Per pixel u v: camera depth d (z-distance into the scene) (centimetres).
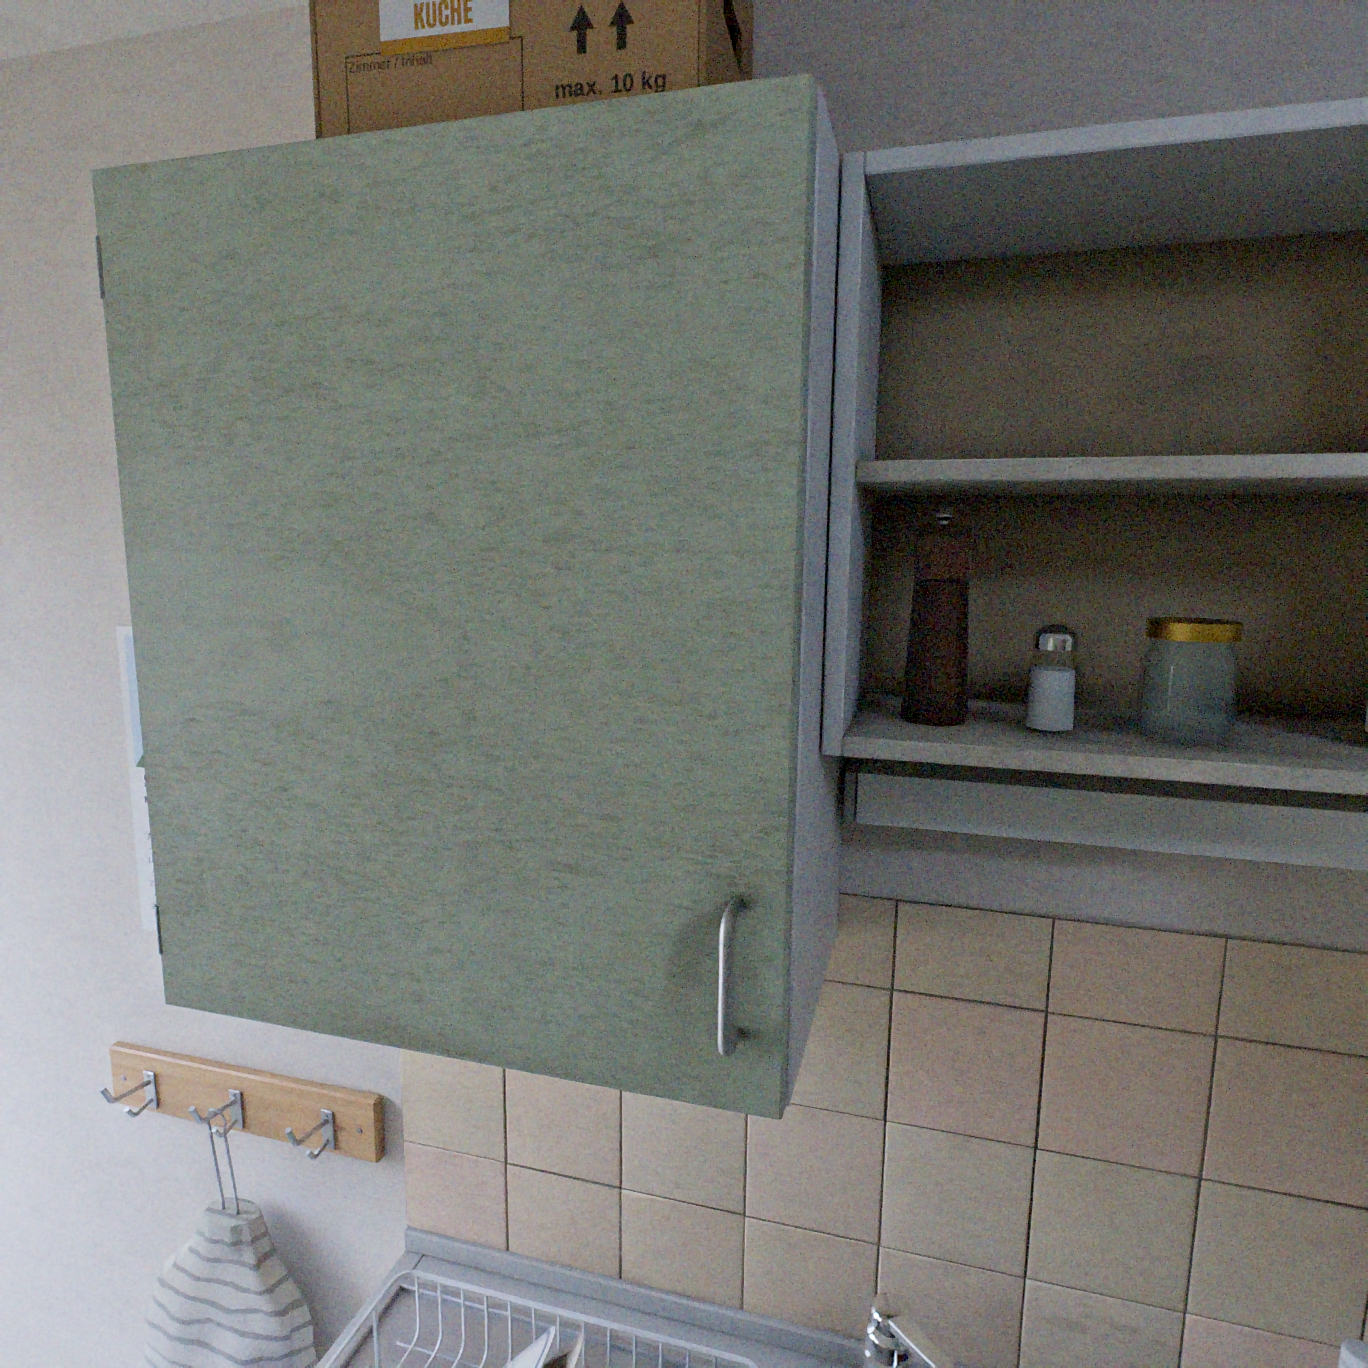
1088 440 80.3
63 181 108.0
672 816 60.9
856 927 93.4
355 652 66.1
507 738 63.6
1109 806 78.3
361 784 67.7
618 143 55.2
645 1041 64.1
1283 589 77.8
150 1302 121.9
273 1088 117.9
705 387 55.9
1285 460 59.8
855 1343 100.0
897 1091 94.9
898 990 93.4
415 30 63.7
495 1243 112.9
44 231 109.8
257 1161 123.1
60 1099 132.4
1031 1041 90.1
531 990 66.2
